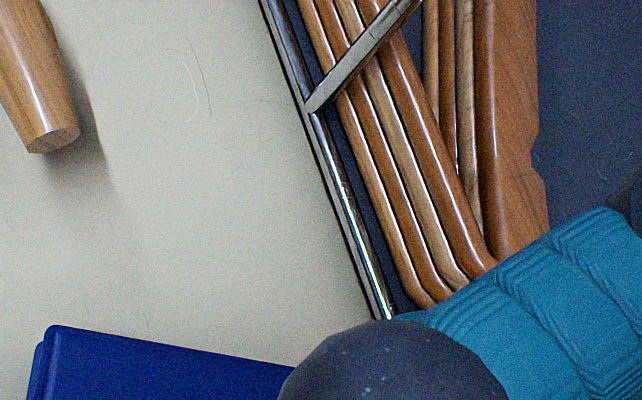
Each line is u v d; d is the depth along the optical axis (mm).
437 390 62
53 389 213
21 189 255
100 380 219
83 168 266
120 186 269
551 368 66
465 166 278
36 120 222
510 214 258
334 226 296
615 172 349
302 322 276
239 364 237
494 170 264
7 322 238
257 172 292
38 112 222
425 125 260
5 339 236
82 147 269
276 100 308
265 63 313
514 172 264
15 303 241
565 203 329
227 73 304
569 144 344
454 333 67
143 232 266
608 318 69
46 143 229
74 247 255
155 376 225
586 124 353
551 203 326
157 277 262
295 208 293
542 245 74
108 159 271
